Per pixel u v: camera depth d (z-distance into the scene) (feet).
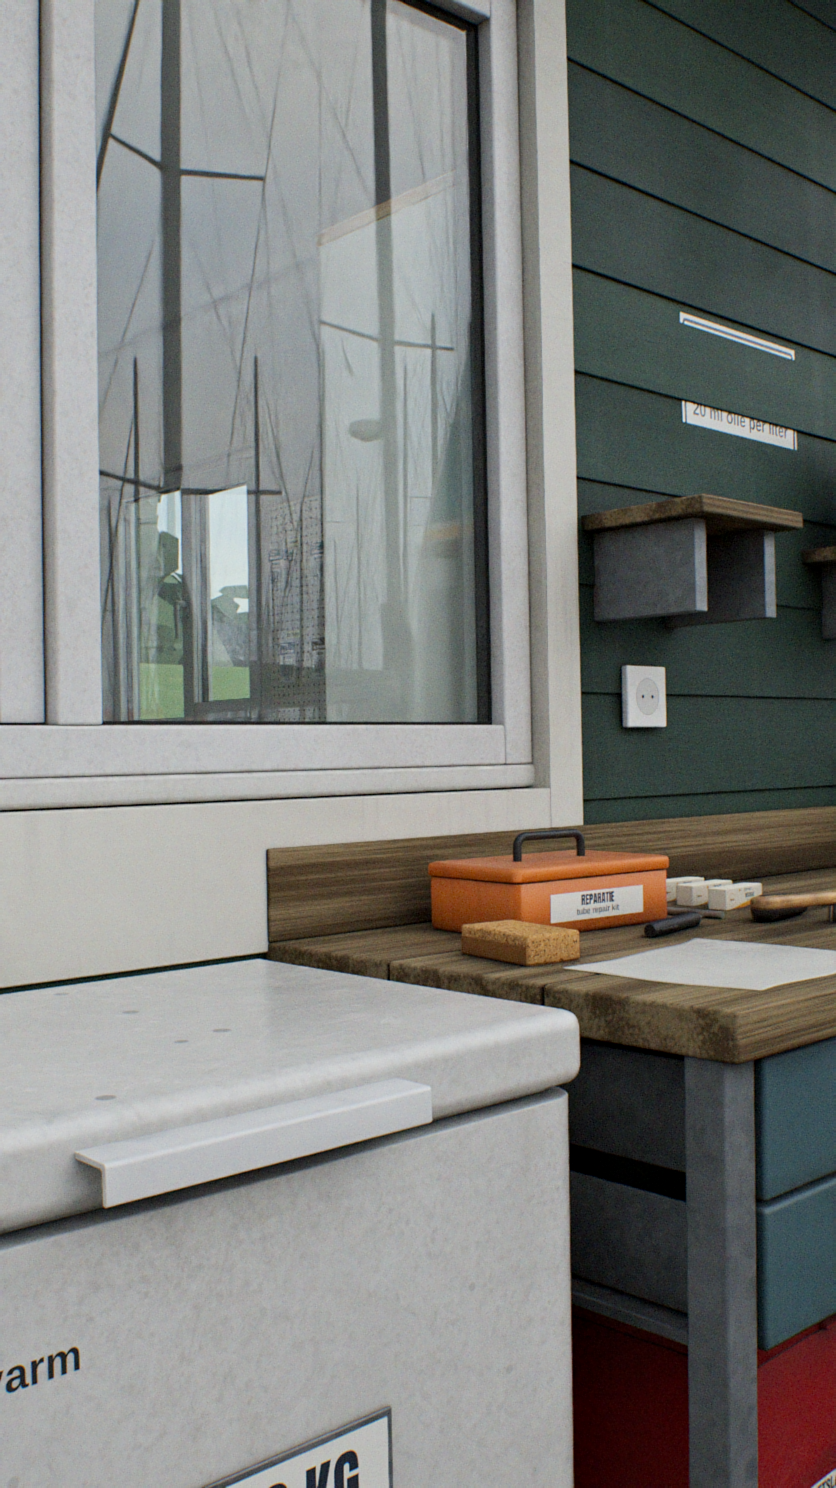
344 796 5.228
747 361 6.873
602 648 6.058
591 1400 4.313
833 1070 3.752
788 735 7.059
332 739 5.118
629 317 6.238
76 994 3.805
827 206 7.438
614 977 3.934
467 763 5.595
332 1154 2.972
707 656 6.587
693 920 4.967
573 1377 4.361
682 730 6.448
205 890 4.619
